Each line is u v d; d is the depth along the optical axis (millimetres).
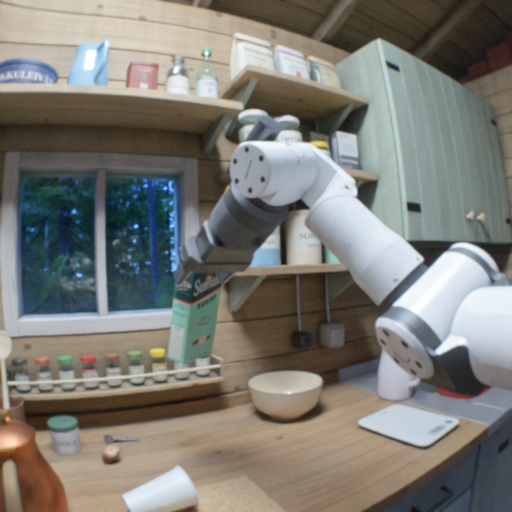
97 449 724
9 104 678
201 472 654
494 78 1346
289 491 573
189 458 715
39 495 411
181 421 928
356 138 1142
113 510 493
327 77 1095
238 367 1070
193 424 908
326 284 1216
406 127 1006
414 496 581
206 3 1073
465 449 636
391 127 1002
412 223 987
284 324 1149
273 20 1265
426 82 1094
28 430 454
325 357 1221
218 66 1079
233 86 960
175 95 805
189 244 544
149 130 974
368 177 1041
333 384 1198
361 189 1137
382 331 327
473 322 258
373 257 362
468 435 668
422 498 595
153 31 979
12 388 758
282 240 1164
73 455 676
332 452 716
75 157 874
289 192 450
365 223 377
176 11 1015
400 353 320
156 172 1009
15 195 798
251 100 1057
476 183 1204
